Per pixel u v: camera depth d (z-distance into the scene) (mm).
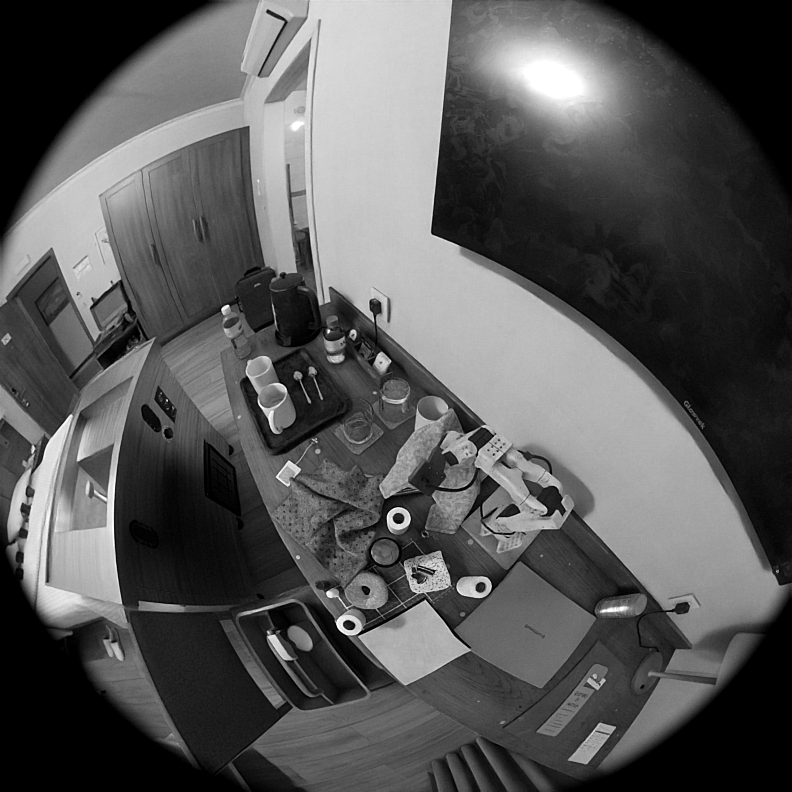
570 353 334
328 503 452
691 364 134
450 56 100
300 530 454
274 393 608
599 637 245
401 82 217
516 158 186
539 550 444
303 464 560
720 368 98
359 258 702
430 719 378
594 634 258
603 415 320
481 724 133
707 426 125
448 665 273
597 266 194
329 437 614
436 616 353
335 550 432
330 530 444
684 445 193
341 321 925
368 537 447
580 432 372
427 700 204
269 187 1224
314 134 513
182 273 1655
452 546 461
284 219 1502
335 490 471
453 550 455
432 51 122
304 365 763
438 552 417
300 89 1082
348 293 878
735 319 66
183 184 1015
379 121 332
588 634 264
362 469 567
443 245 435
